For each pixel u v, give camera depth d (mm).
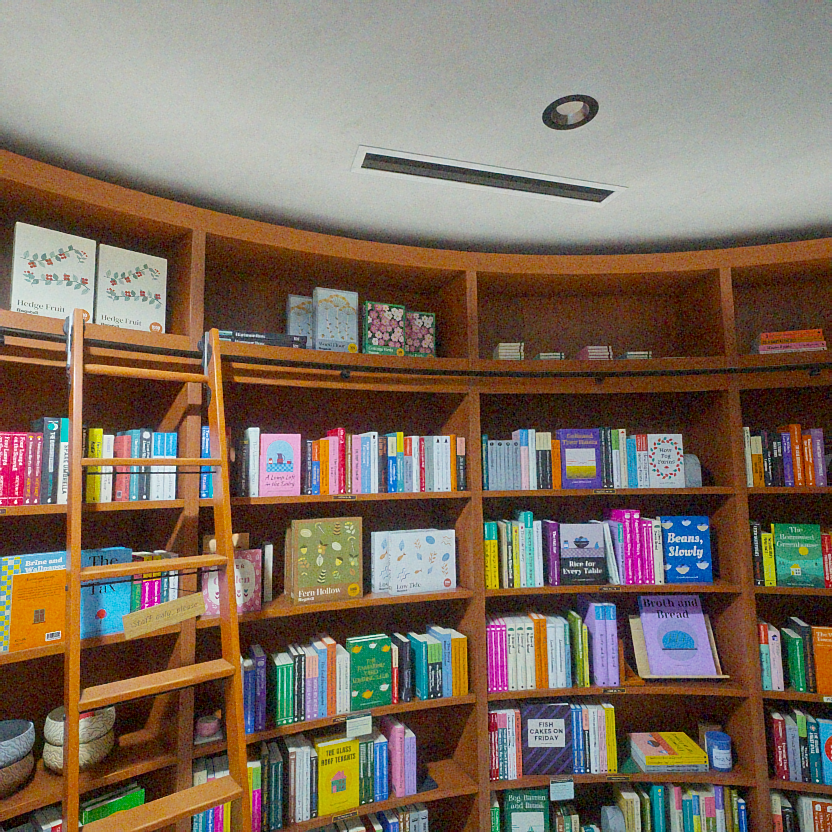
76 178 1647
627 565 2223
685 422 2564
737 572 2181
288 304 2164
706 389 2243
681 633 2272
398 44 1309
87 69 1375
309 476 1996
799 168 1875
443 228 2299
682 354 2597
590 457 2264
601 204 2102
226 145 1700
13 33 1261
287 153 1747
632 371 2215
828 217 2246
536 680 2165
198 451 1797
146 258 1813
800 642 2104
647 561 2219
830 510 2354
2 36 1269
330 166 1824
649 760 2145
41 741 1727
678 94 1497
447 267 2248
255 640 2136
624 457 2263
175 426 1845
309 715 1914
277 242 2005
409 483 2134
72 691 1233
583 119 1593
